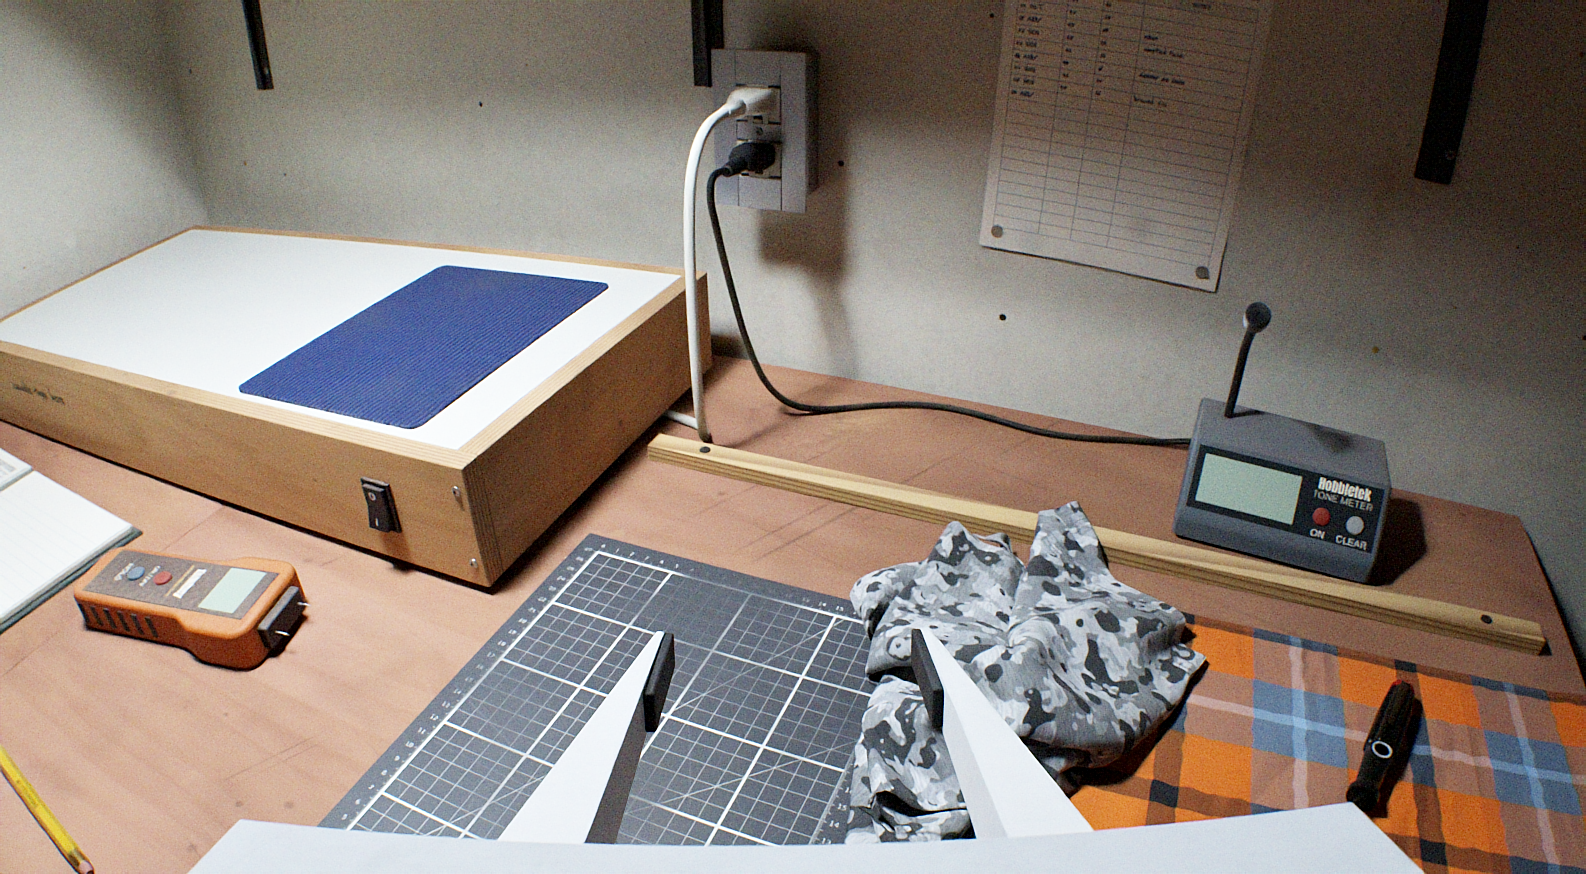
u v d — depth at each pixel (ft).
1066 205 2.037
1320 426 1.875
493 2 2.316
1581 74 1.425
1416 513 1.919
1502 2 1.435
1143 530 1.892
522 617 1.675
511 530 1.766
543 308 2.152
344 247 2.647
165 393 1.875
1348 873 0.243
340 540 1.891
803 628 1.649
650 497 2.017
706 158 2.334
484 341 2.007
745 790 1.351
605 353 1.965
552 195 2.571
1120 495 2.001
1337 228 1.816
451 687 1.524
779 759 1.401
